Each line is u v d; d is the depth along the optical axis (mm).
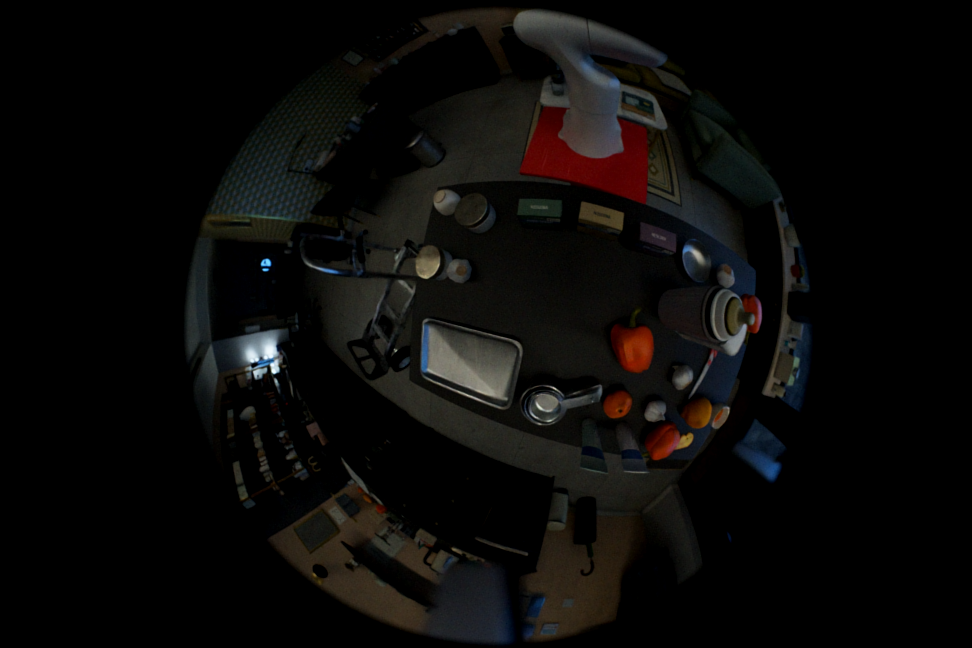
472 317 388
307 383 1367
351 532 480
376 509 754
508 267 348
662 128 307
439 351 426
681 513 439
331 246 1207
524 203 264
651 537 512
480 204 295
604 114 160
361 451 1033
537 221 283
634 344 227
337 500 650
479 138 1054
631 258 266
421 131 834
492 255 355
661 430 237
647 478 931
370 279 1655
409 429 1483
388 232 1490
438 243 394
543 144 334
